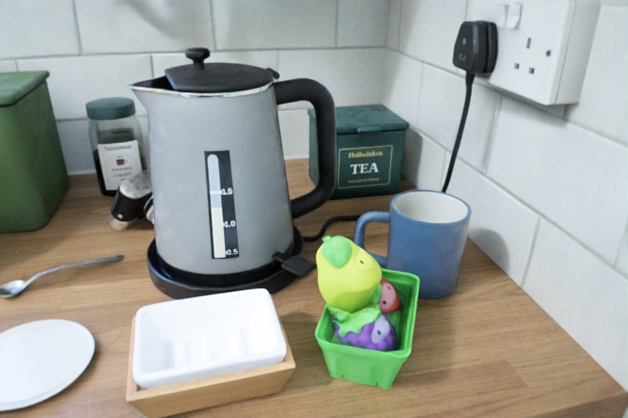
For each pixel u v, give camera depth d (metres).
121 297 0.508
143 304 0.498
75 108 0.766
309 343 0.447
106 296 0.509
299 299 0.506
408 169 0.788
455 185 0.645
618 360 0.401
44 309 0.489
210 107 0.431
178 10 0.738
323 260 0.396
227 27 0.764
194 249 0.481
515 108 0.507
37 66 0.727
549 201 0.470
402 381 0.407
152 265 0.523
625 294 0.389
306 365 0.422
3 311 0.485
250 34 0.776
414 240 0.476
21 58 0.717
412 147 0.765
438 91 0.667
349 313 0.404
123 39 0.738
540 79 0.417
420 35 0.704
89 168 0.813
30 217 0.621
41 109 0.653
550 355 0.434
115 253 0.586
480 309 0.493
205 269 0.488
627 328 0.389
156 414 0.364
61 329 0.452
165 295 0.511
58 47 0.722
